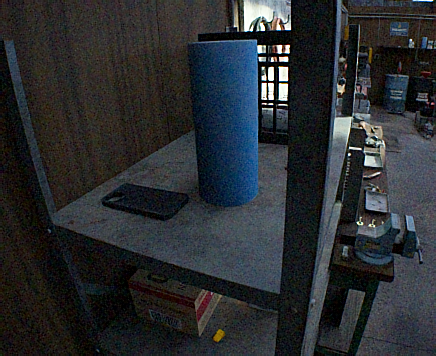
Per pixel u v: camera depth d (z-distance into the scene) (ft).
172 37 2.639
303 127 0.839
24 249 1.609
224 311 2.420
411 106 23.791
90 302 2.139
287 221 0.982
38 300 1.718
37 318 1.715
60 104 1.721
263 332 2.211
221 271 1.271
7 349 1.520
